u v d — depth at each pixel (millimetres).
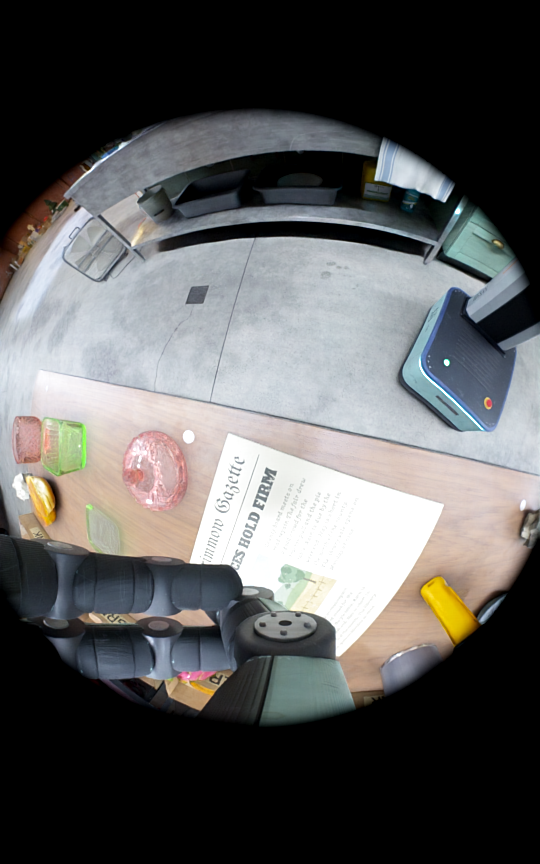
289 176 722
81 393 312
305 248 960
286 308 971
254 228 1058
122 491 268
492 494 136
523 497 114
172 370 1127
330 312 910
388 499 175
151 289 1243
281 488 205
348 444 193
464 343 511
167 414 250
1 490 2565
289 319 964
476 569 127
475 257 513
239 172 767
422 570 155
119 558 53
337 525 187
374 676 137
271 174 753
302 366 935
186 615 230
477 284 652
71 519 314
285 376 954
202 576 62
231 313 1052
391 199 633
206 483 230
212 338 1070
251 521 211
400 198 615
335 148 329
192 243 1185
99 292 1462
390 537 170
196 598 56
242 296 1040
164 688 1085
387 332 831
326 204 726
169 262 1225
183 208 877
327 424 891
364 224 693
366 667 147
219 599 57
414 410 783
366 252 863
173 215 1027
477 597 115
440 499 159
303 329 942
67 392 329
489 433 644
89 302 1499
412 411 785
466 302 493
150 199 819
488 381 475
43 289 2183
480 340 486
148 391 263
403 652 132
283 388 953
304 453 204
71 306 1629
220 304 1073
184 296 1150
